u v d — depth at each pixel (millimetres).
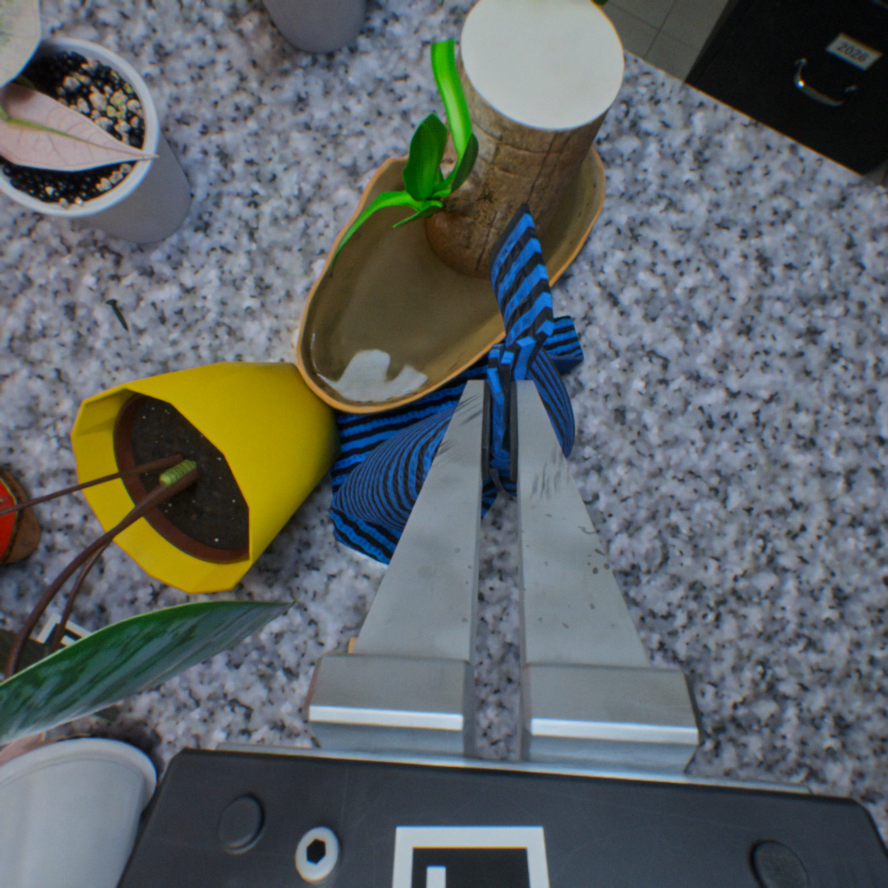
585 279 530
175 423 389
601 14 336
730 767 518
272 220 527
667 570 523
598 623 105
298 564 517
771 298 533
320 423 433
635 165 535
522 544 122
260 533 363
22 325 519
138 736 509
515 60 324
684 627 522
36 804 414
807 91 1096
